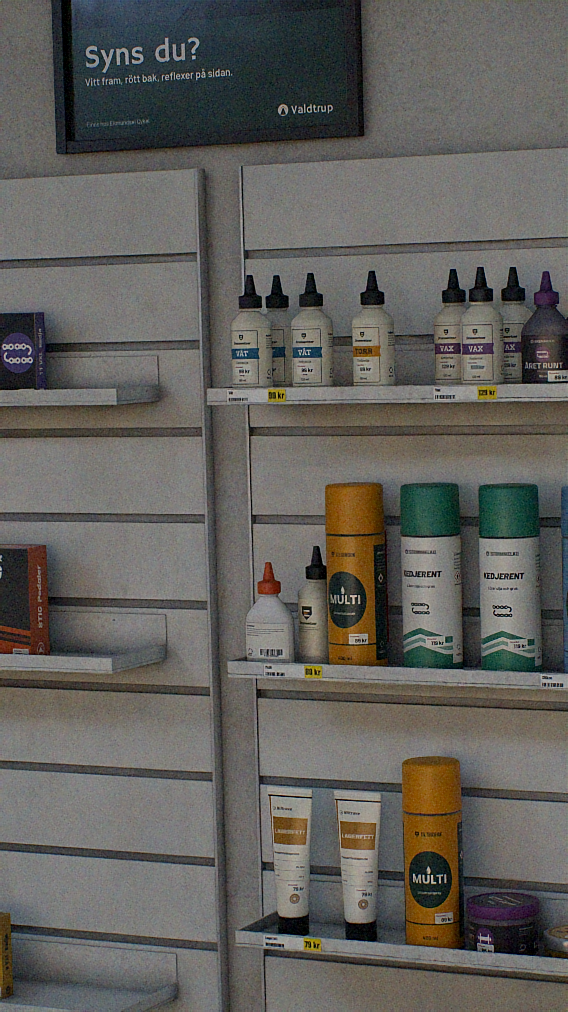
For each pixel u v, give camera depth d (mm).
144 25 2986
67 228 3036
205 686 3003
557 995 2842
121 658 2925
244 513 2985
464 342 2693
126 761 3057
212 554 2994
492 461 2826
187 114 2971
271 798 2909
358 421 2892
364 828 2856
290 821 2895
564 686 2682
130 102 3002
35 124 3065
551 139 2788
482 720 2855
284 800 2901
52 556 3079
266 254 2937
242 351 2801
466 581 2851
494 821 2858
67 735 3090
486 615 2744
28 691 3109
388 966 2932
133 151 3011
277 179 2912
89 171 3038
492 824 2860
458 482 2846
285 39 2910
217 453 2994
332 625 2830
